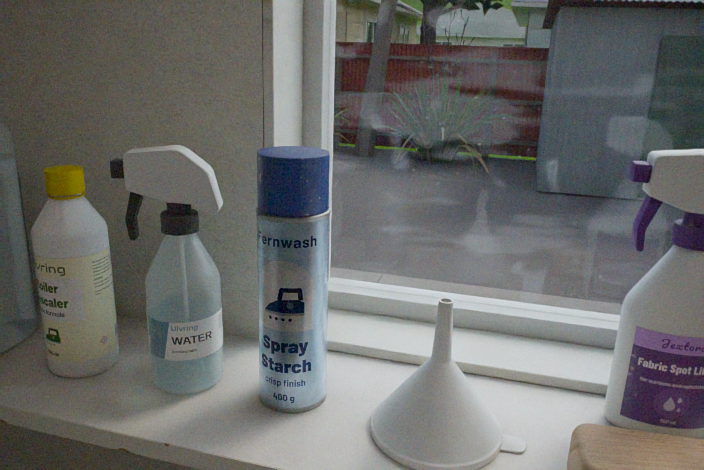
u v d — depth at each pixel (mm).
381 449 502
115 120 660
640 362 512
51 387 577
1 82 688
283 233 500
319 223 508
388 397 538
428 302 715
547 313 695
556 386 606
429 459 478
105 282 587
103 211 698
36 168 708
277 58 601
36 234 554
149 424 527
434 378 499
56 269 556
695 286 486
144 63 632
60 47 654
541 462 494
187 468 773
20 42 666
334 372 622
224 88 615
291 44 633
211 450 496
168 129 646
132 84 643
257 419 539
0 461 871
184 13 605
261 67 598
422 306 714
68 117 676
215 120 628
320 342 544
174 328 549
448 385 496
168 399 565
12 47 671
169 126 644
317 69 670
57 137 688
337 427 532
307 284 517
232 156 634
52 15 646
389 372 625
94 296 578
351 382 604
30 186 717
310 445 506
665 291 494
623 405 530
